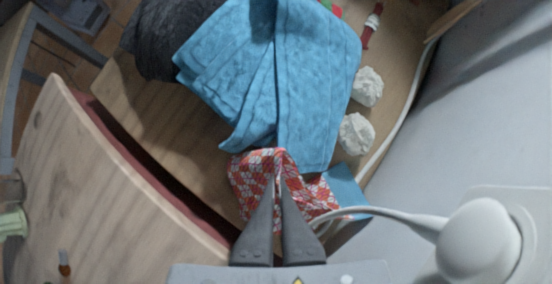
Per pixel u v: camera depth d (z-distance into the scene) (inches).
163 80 9.69
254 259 4.19
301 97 8.71
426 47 11.36
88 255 8.10
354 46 9.41
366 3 12.01
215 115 11.04
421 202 6.88
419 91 12.80
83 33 45.87
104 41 45.33
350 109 11.12
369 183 12.15
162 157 10.76
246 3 8.09
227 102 8.99
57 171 8.62
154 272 8.15
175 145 10.84
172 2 8.63
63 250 7.77
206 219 11.55
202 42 8.07
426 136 9.22
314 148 9.46
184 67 8.56
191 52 8.21
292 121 8.65
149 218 8.48
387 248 6.93
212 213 13.02
